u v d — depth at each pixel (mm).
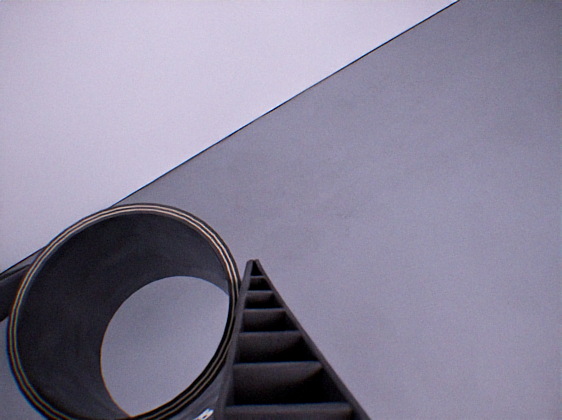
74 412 142
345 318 389
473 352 375
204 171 456
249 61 402
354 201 438
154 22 307
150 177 445
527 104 486
